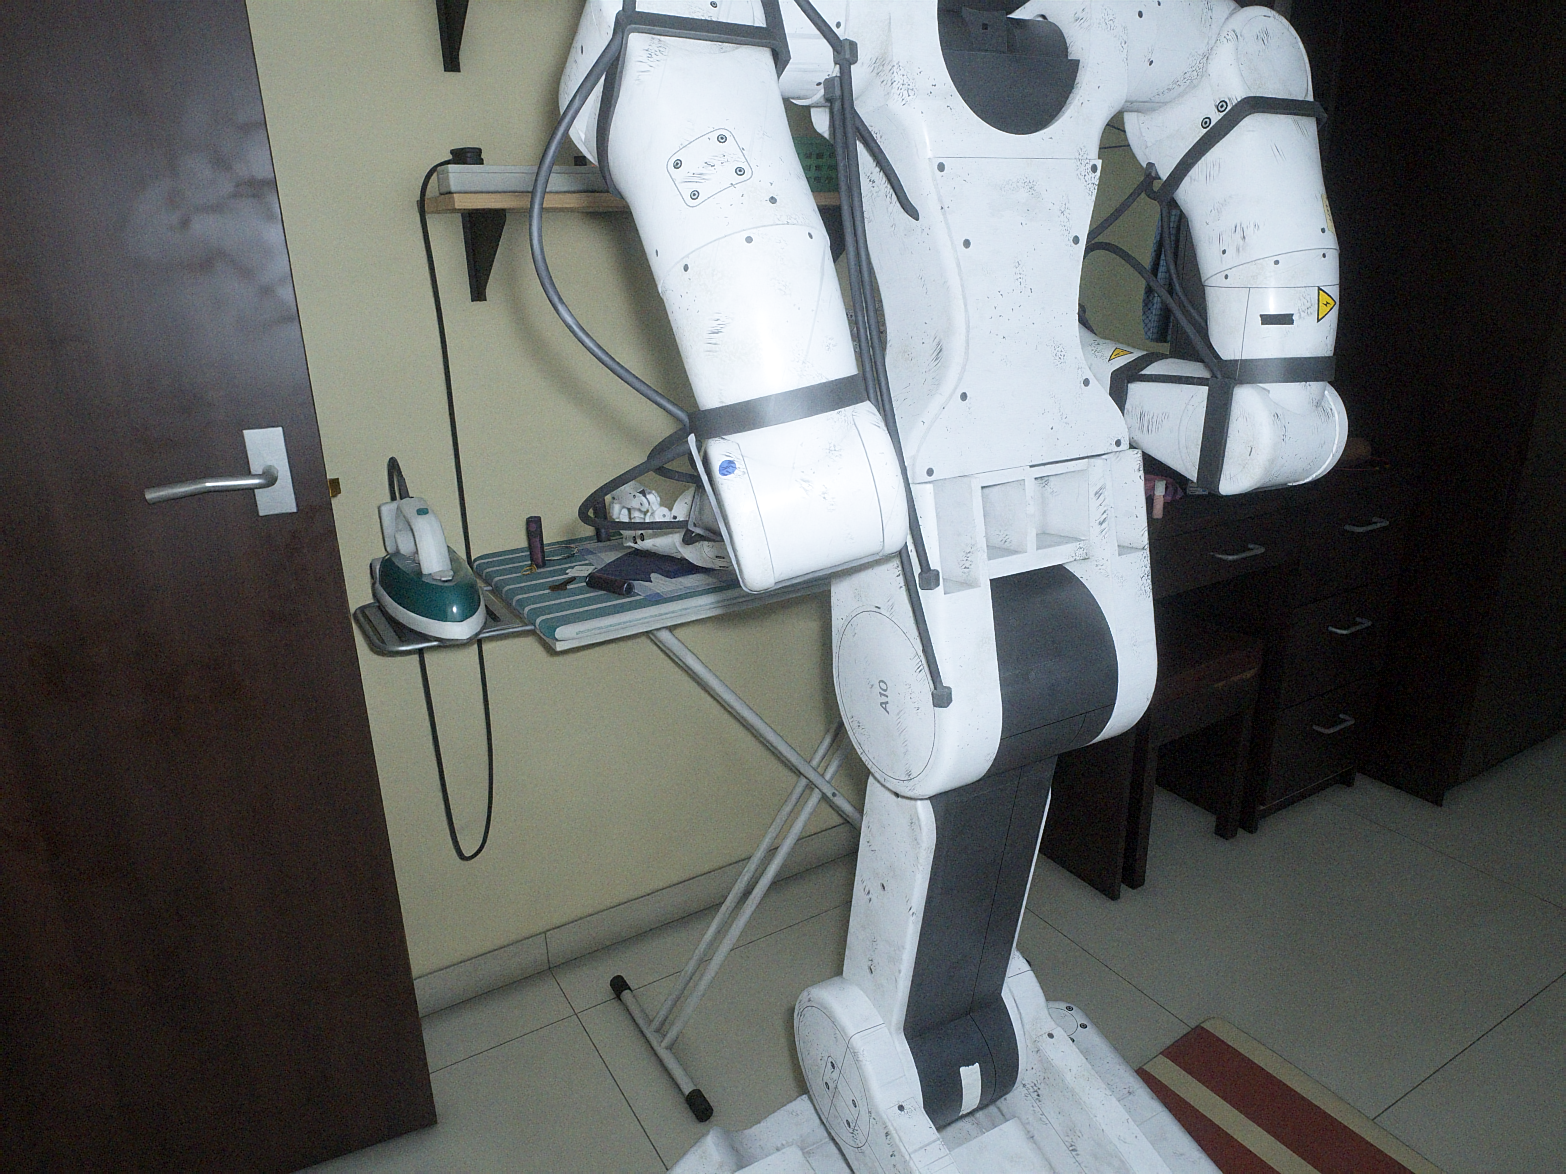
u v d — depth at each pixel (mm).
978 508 674
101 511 1120
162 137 1048
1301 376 743
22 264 1031
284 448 1171
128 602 1156
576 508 1648
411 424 1482
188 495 1098
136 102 1031
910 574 645
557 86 1464
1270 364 744
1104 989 1763
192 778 1238
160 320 1092
